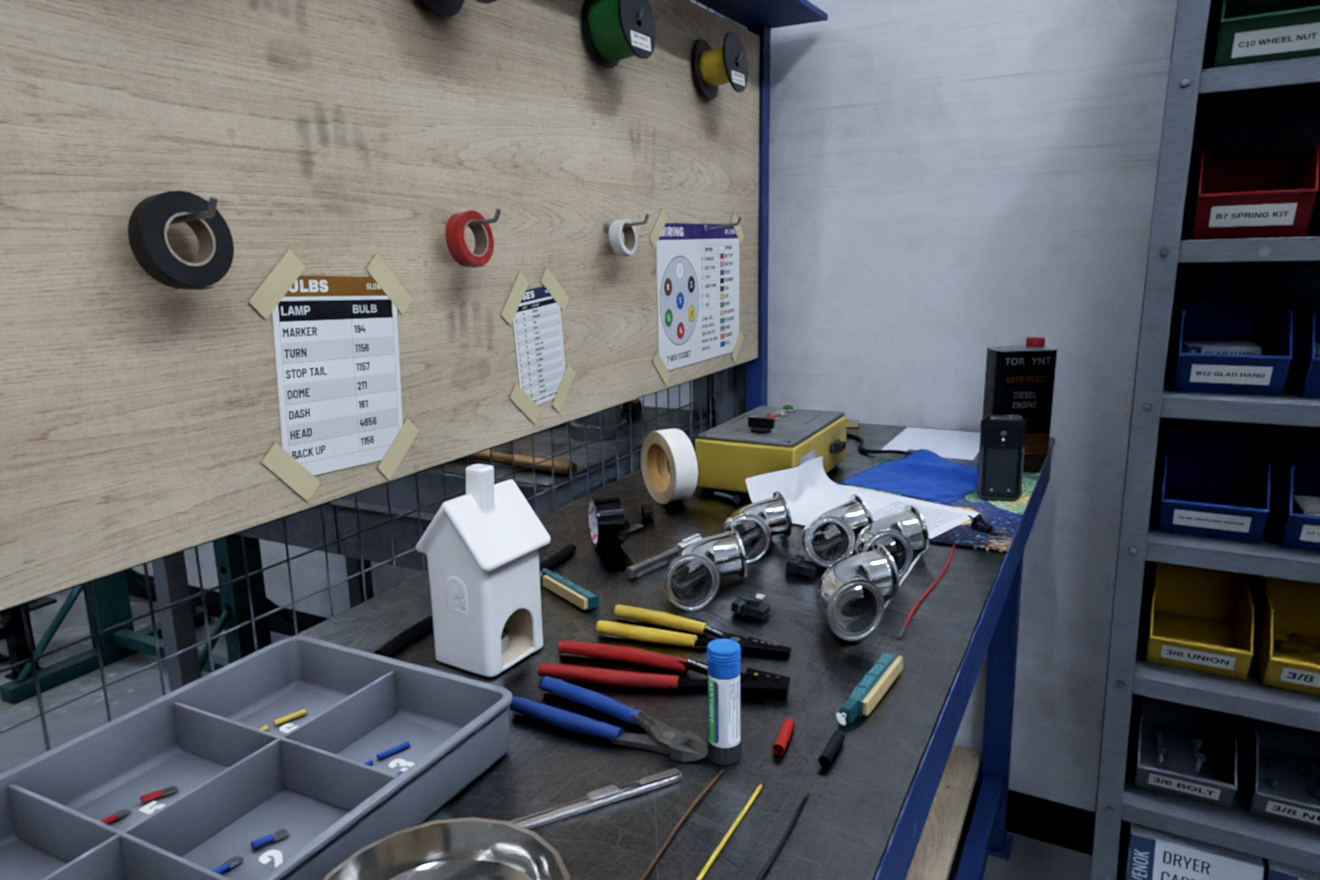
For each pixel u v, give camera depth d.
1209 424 1.638
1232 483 1.629
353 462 0.947
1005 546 1.146
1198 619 1.694
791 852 0.591
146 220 0.694
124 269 0.722
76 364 0.696
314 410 0.896
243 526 0.837
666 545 1.182
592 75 1.290
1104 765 1.540
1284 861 1.447
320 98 0.875
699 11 1.571
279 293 0.848
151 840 0.580
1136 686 1.493
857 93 1.816
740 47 1.584
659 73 1.463
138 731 0.695
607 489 1.455
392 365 0.985
